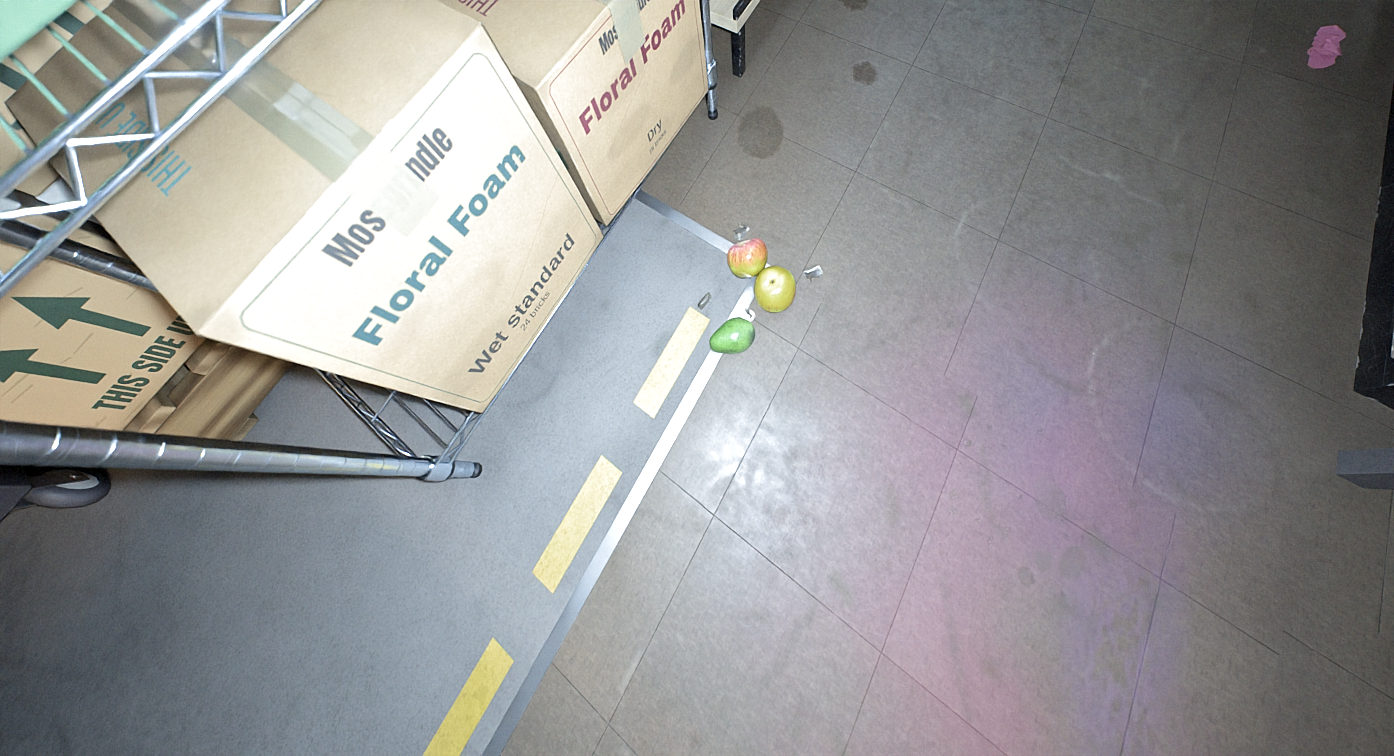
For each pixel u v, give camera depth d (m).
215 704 0.618
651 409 0.692
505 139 0.430
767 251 0.712
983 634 0.548
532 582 0.626
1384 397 0.574
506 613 0.616
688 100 0.704
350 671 0.613
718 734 0.543
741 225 0.790
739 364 0.702
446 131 0.372
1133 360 0.638
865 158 0.809
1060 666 0.529
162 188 0.335
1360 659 0.501
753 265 0.690
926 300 0.703
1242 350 0.626
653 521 0.636
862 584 0.580
